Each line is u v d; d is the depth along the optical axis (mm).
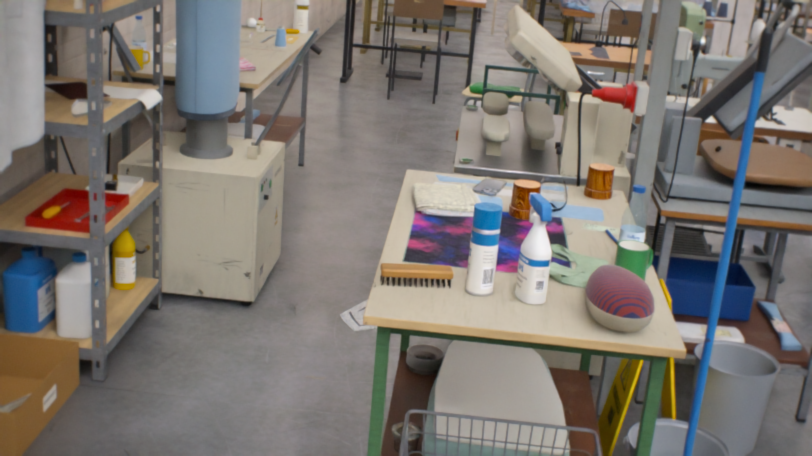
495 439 2878
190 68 4105
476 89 6503
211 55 4095
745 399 3384
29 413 3176
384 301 2383
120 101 3668
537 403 3107
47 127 3345
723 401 3404
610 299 2290
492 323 2315
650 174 3373
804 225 3487
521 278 2434
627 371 3294
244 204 4158
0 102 2946
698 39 6414
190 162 4234
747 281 4085
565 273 2609
